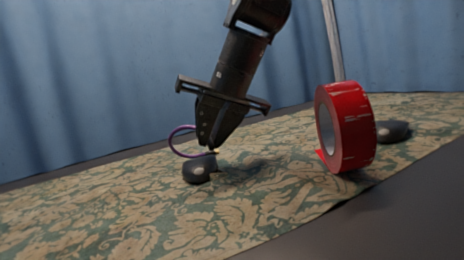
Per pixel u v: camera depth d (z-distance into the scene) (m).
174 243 0.209
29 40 0.598
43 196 0.415
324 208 0.211
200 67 0.789
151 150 0.639
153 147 0.673
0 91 0.593
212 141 0.367
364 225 0.177
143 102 0.727
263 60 0.843
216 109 0.347
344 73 0.943
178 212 0.267
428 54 0.622
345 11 0.859
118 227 0.254
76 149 0.686
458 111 0.394
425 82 0.660
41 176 0.600
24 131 0.625
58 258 0.205
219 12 0.773
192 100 0.804
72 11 0.627
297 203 0.235
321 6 0.916
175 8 0.742
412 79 0.687
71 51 0.639
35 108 0.617
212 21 0.767
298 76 0.898
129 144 0.743
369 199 0.209
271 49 0.867
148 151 0.634
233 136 0.592
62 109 0.662
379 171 0.255
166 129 0.768
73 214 0.309
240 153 0.428
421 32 0.628
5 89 0.597
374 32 0.767
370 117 0.219
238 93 0.327
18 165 0.627
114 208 0.308
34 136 0.627
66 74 0.642
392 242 0.150
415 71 0.675
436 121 0.368
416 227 0.157
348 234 0.172
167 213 0.270
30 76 0.605
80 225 0.271
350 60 0.905
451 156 0.244
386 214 0.181
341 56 0.921
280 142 0.455
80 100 0.665
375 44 0.777
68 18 0.624
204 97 0.326
